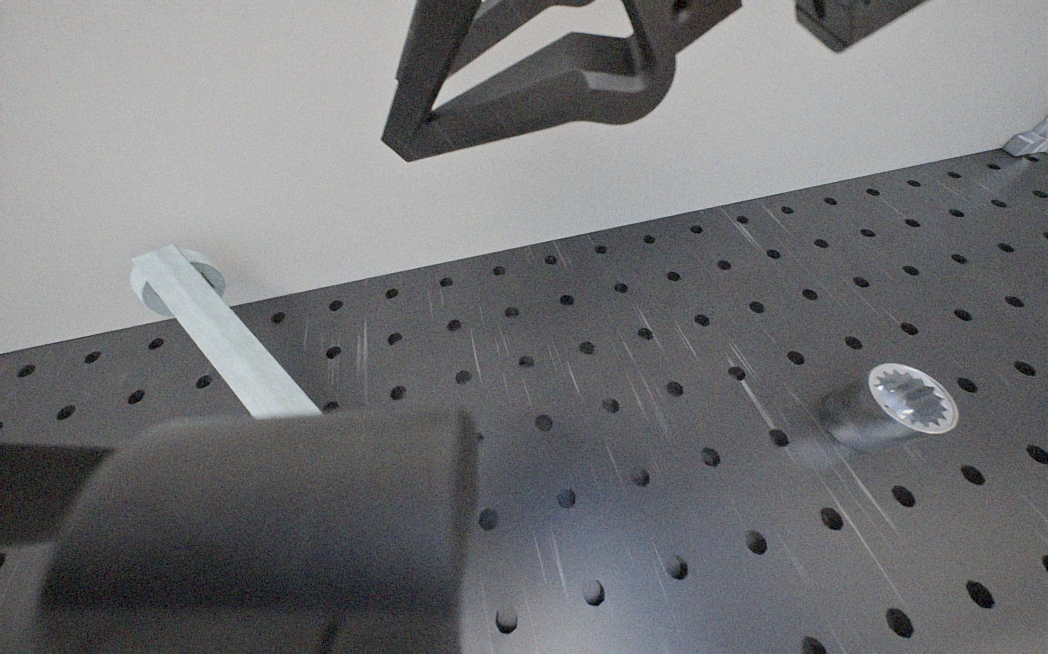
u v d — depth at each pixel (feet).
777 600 0.656
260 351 0.675
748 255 1.123
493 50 0.721
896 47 0.928
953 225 1.158
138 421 0.901
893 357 0.912
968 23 0.922
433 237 1.066
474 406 0.886
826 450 0.796
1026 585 0.654
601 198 1.099
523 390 0.904
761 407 0.855
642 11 0.215
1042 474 0.752
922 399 0.730
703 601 0.660
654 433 0.832
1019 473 0.755
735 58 0.851
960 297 1.004
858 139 1.157
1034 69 1.097
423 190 0.934
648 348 0.956
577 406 0.875
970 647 0.612
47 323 0.987
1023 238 1.115
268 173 0.808
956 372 0.883
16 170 0.693
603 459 0.805
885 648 0.615
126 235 0.844
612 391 0.893
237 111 0.701
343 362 0.971
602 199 1.104
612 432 0.837
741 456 0.796
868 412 0.721
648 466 0.793
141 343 1.033
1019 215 1.171
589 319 1.015
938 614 0.637
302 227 0.937
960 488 0.744
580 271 1.115
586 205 1.108
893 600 0.650
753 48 0.842
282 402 0.623
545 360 0.949
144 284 0.768
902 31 0.896
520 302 1.058
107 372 0.984
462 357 0.964
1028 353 0.903
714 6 0.214
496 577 0.693
